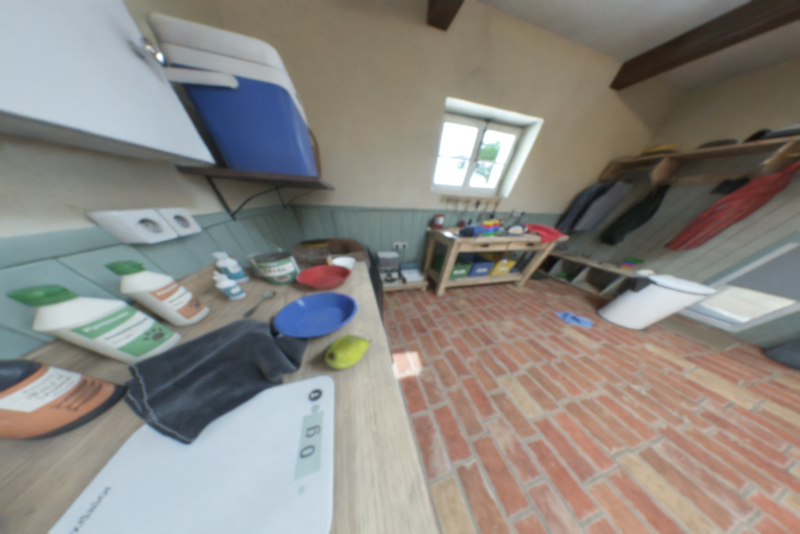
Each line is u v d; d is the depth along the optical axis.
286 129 0.494
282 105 0.462
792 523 0.569
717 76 1.306
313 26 0.835
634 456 0.706
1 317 0.213
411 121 1.166
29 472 0.167
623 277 1.736
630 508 0.583
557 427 0.788
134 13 0.419
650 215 1.716
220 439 0.185
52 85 0.187
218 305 0.422
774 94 1.194
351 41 0.890
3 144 0.234
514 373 1.030
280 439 0.187
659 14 0.916
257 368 0.267
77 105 0.203
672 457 0.709
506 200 1.779
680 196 1.568
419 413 0.814
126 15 0.267
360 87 1.006
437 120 1.196
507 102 1.222
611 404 0.891
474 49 1.011
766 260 1.270
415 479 0.174
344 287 0.536
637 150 1.747
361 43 0.901
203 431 0.190
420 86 1.062
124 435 0.194
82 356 0.257
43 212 0.258
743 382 1.047
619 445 0.737
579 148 1.585
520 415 0.825
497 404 0.865
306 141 0.632
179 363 0.270
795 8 0.761
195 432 0.180
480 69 1.074
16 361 0.169
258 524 0.138
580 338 1.334
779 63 1.170
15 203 0.237
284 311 0.355
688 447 0.742
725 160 1.363
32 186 0.252
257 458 0.173
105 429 0.199
